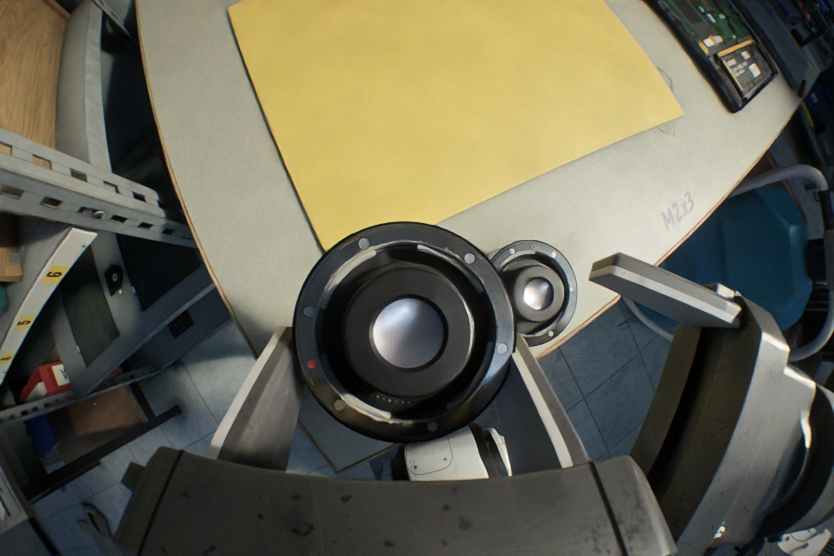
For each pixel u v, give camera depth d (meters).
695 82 0.257
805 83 0.283
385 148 0.230
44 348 0.743
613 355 1.028
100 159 0.174
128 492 0.894
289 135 0.226
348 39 0.230
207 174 0.224
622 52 0.246
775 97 0.276
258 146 0.227
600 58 0.244
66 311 0.470
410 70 0.232
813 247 0.334
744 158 0.259
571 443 0.063
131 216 0.209
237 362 0.953
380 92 0.230
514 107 0.236
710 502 0.062
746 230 0.508
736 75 0.245
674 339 0.119
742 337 0.076
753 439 0.062
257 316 0.225
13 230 0.144
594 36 0.245
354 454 0.226
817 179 0.272
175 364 0.937
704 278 0.682
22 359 0.632
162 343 0.822
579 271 0.239
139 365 0.925
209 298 0.837
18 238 0.150
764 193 0.481
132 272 0.487
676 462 0.090
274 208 0.227
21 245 0.150
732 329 0.083
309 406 0.225
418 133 0.231
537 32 0.241
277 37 0.226
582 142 0.239
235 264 0.224
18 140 0.080
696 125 0.254
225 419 0.062
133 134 0.473
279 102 0.226
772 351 0.065
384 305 0.084
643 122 0.245
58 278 0.177
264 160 0.227
